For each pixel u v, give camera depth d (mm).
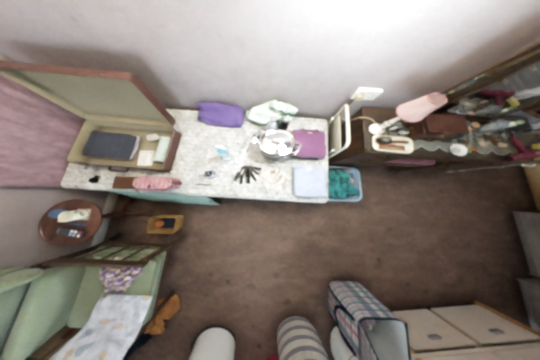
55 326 881
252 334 1309
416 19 534
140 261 916
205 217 1526
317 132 1102
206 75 859
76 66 849
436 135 913
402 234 1542
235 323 1324
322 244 1498
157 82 942
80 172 1051
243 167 1090
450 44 612
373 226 1553
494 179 1713
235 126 1150
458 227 1575
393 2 491
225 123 1137
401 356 1008
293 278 1420
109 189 1044
